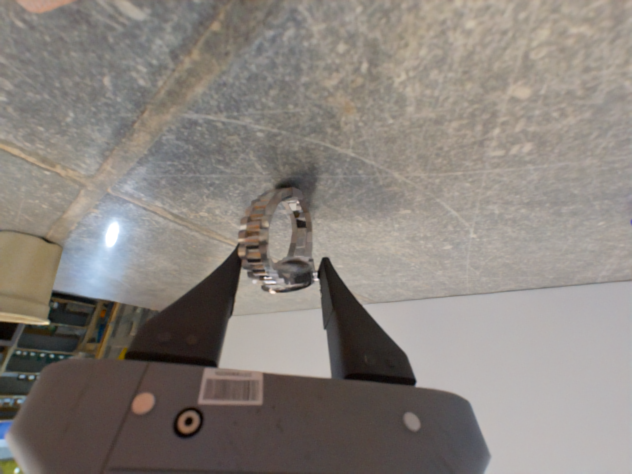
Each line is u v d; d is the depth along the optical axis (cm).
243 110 13.8
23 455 7.2
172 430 8.0
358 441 9.0
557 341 31.0
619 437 26.0
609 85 11.3
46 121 15.6
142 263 37.8
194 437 8.0
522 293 34.6
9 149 18.1
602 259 25.4
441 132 14.1
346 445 8.8
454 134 14.1
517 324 33.8
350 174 17.6
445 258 28.0
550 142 14.1
